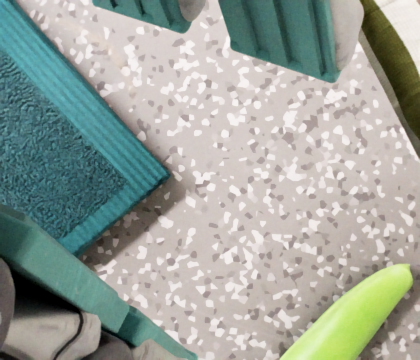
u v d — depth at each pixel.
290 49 0.143
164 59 0.293
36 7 0.293
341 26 0.135
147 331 0.109
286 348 0.289
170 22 0.154
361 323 0.278
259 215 0.291
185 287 0.289
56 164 0.279
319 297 0.290
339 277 0.290
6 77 0.280
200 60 0.293
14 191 0.278
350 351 0.278
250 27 0.142
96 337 0.095
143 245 0.289
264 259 0.290
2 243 0.077
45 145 0.279
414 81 0.416
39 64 0.281
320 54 0.140
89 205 0.278
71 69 0.286
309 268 0.290
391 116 0.293
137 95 0.292
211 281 0.289
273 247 0.290
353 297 0.280
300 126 0.292
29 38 0.281
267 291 0.289
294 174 0.291
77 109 0.280
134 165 0.279
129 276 0.289
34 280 0.085
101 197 0.279
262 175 0.291
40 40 0.281
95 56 0.292
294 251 0.290
